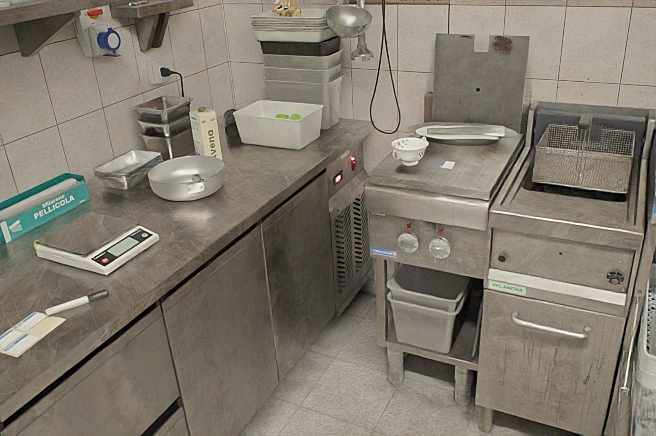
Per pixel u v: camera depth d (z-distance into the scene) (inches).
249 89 107.08
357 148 99.13
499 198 68.51
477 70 84.77
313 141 90.53
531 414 75.13
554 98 83.98
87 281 57.30
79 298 53.48
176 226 66.99
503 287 69.23
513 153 78.04
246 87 107.19
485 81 84.77
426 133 83.28
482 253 71.52
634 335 66.88
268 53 93.27
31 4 58.25
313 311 90.72
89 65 79.50
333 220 92.21
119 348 54.20
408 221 74.35
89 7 63.93
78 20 75.23
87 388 51.38
